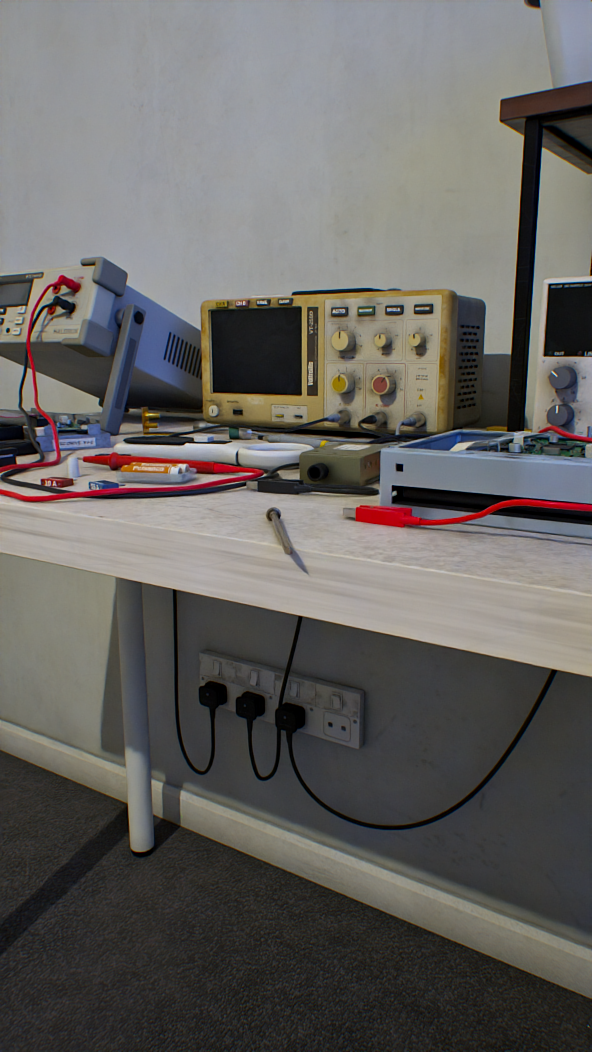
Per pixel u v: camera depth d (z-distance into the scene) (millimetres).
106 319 843
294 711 1148
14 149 1291
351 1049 928
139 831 1268
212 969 1049
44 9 1199
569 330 597
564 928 1014
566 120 605
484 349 928
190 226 1127
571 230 851
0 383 1424
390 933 1113
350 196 984
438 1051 925
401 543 372
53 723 1531
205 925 1129
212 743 1255
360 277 997
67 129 1219
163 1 1079
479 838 1058
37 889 1206
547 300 602
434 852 1102
